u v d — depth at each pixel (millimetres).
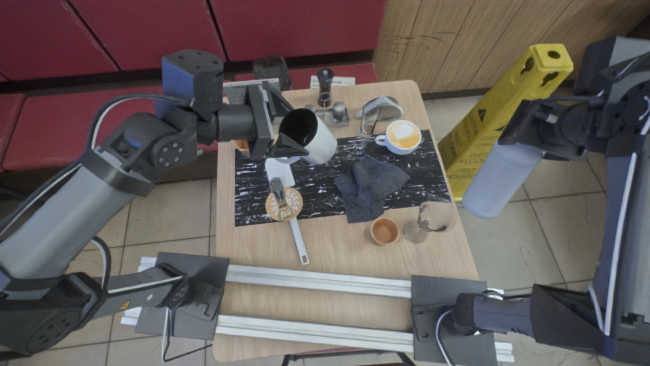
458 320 604
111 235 1571
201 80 359
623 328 266
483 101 1123
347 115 971
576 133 381
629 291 278
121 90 1370
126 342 1369
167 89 381
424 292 717
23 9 1048
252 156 477
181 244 1553
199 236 1570
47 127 1286
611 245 304
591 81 353
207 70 361
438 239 816
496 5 1344
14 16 1065
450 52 1577
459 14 1365
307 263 780
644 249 277
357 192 849
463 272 780
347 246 807
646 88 301
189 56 374
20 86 1420
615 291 268
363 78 1402
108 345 1363
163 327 684
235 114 435
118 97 326
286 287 764
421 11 1327
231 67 1465
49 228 312
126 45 1213
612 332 265
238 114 437
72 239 324
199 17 1147
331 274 739
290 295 756
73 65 1265
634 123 308
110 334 1382
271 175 885
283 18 1190
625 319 275
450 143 1371
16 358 1278
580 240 1567
